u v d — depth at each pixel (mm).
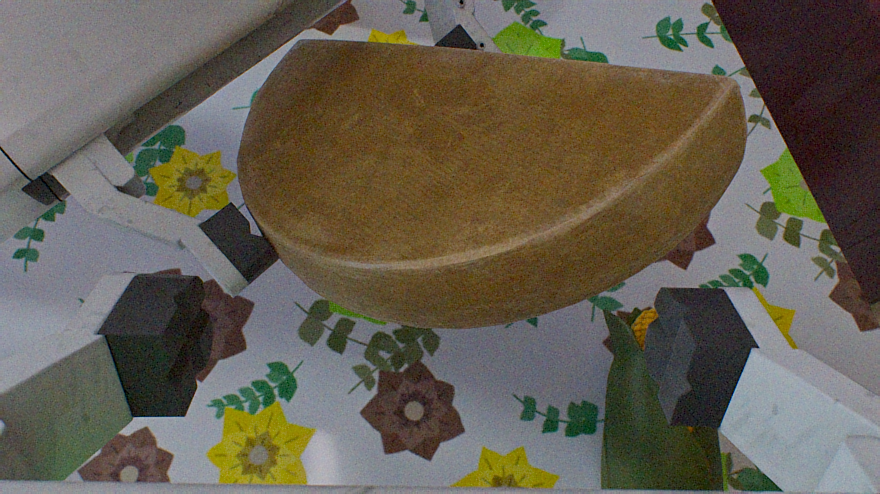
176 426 355
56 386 88
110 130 155
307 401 364
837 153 691
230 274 151
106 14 140
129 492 62
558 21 481
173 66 145
